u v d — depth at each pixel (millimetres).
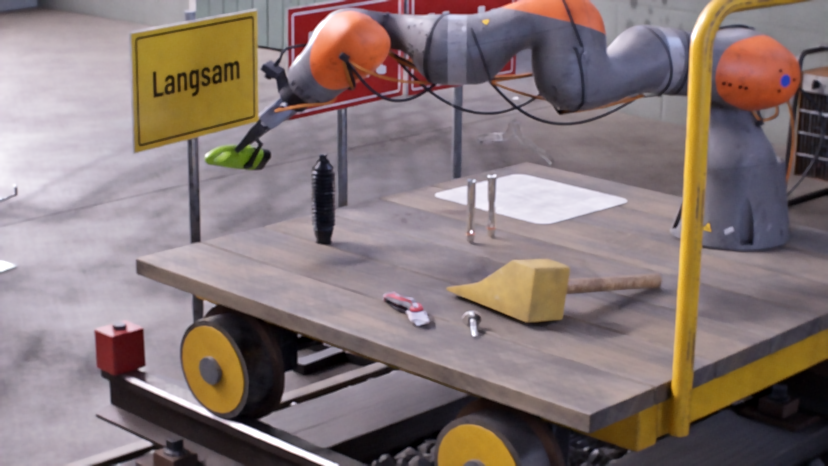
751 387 2824
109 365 3360
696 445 3361
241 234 3382
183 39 3658
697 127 2467
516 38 3030
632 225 3466
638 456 3310
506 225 3458
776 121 6590
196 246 3300
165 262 3197
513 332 2833
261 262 3203
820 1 6319
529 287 2834
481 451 2673
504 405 2702
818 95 5667
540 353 2736
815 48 5624
